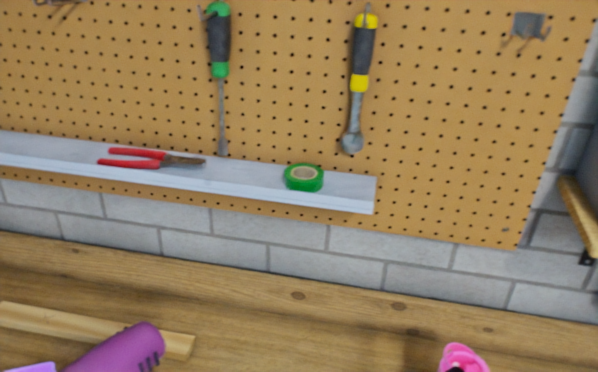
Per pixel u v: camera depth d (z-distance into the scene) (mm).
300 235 919
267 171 800
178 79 774
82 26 759
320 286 937
